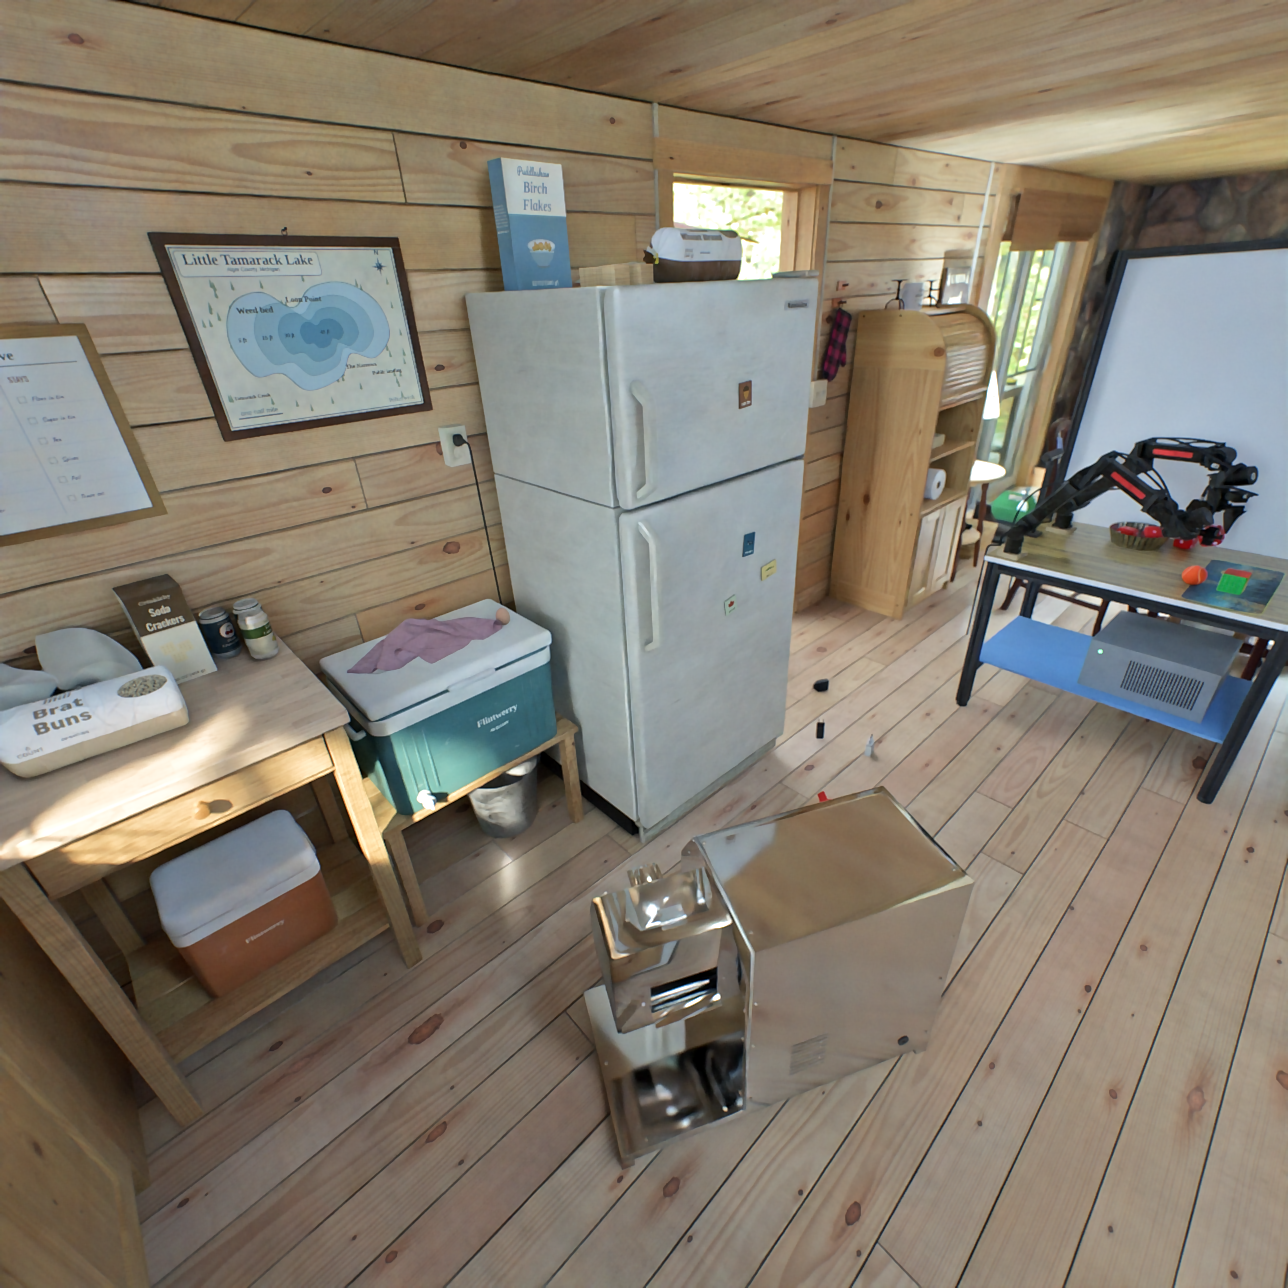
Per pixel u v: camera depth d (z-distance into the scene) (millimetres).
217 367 1506
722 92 1978
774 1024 1314
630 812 2160
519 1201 1362
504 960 1847
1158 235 5326
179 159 1358
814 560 3659
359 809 1549
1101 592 2274
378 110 1562
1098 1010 1658
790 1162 1400
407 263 1713
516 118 1781
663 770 2062
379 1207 1365
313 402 1663
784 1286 1233
